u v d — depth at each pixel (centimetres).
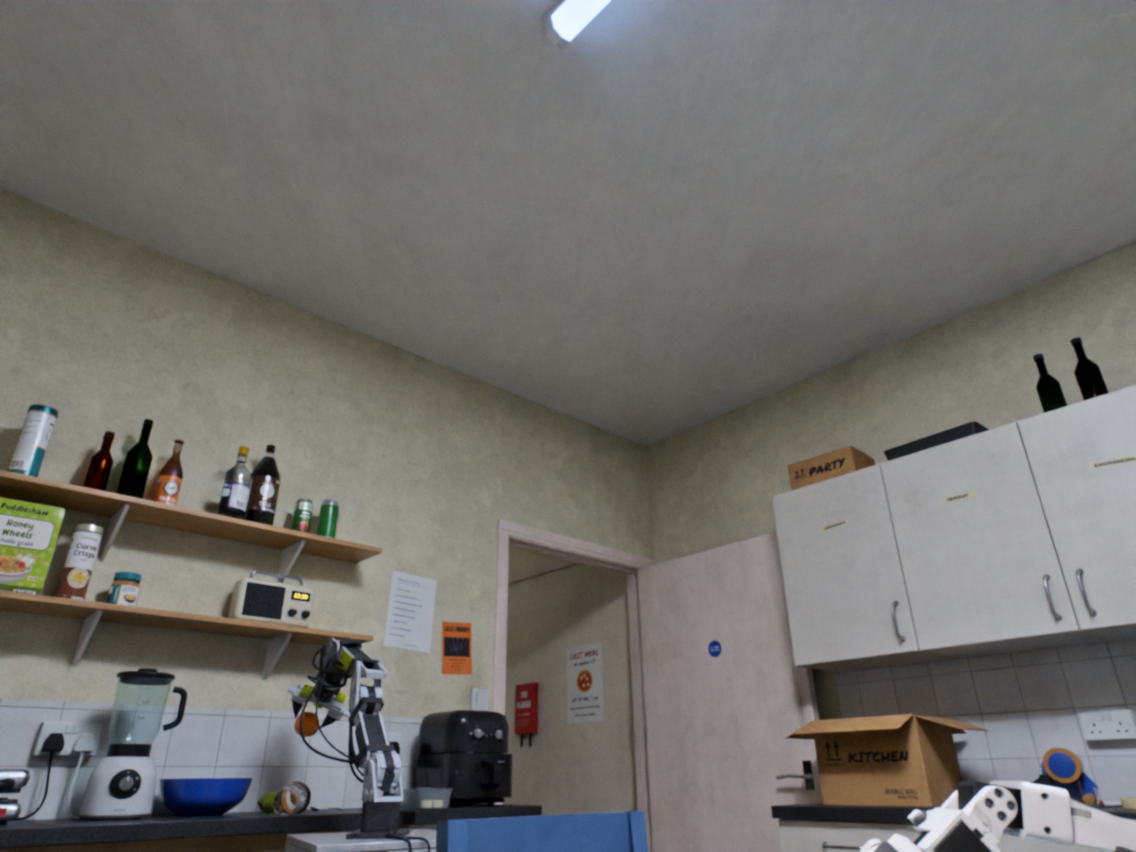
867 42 198.3
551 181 243.1
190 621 224.0
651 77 207.4
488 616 320.2
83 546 214.0
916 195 250.9
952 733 268.8
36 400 229.8
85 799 189.2
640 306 308.2
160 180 240.7
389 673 280.3
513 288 295.9
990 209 257.6
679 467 413.2
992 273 290.6
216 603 246.3
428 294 298.9
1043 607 234.7
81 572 211.5
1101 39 198.3
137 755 196.8
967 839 47.6
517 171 238.9
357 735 194.4
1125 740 235.5
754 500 369.1
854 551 287.2
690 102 215.3
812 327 324.1
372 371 320.6
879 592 275.3
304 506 265.2
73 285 248.2
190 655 235.9
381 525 298.8
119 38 194.7
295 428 286.8
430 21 191.4
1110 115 221.3
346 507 290.7
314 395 297.2
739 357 346.6
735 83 209.5
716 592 353.7
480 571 325.2
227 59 200.7
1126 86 212.0
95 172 237.3
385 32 194.0
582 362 349.1
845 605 283.7
